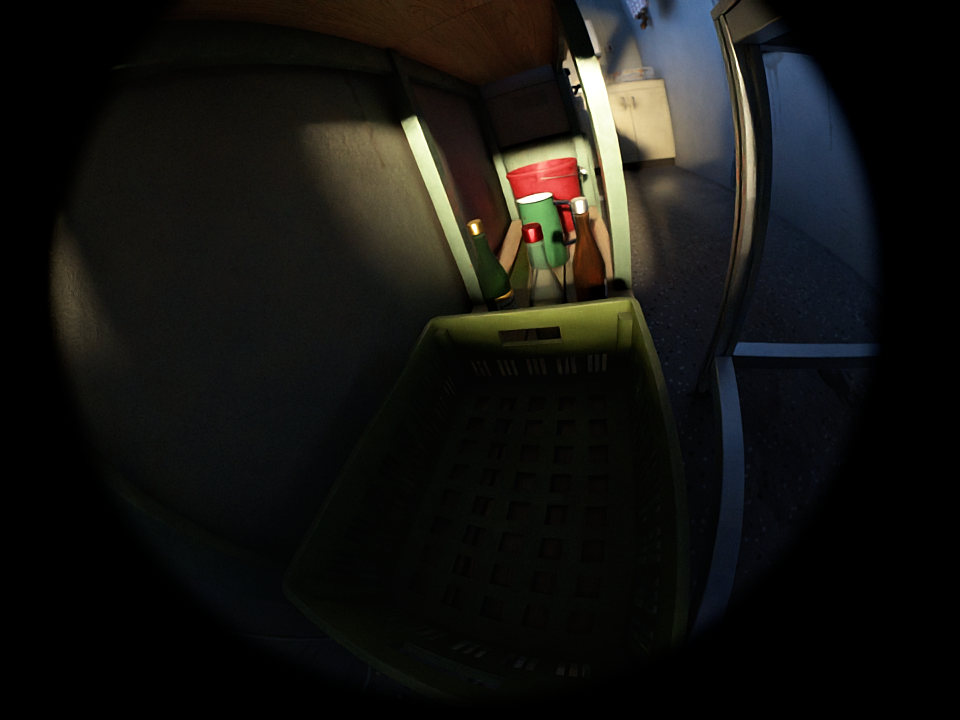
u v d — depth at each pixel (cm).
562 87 83.8
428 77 55.7
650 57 149.1
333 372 32.0
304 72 27.8
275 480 20.6
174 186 14.6
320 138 32.1
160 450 10.7
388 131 47.4
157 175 12.7
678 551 7.7
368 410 36.3
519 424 36.5
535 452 32.7
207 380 17.1
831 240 39.2
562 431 34.0
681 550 7.6
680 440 35.2
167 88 11.0
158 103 10.7
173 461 11.5
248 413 20.3
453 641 10.9
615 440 28.5
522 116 102.3
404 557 22.6
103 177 7.4
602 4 146.5
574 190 85.6
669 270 76.8
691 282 67.6
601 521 21.2
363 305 38.8
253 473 18.6
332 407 30.7
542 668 6.7
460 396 44.5
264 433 21.3
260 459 19.9
